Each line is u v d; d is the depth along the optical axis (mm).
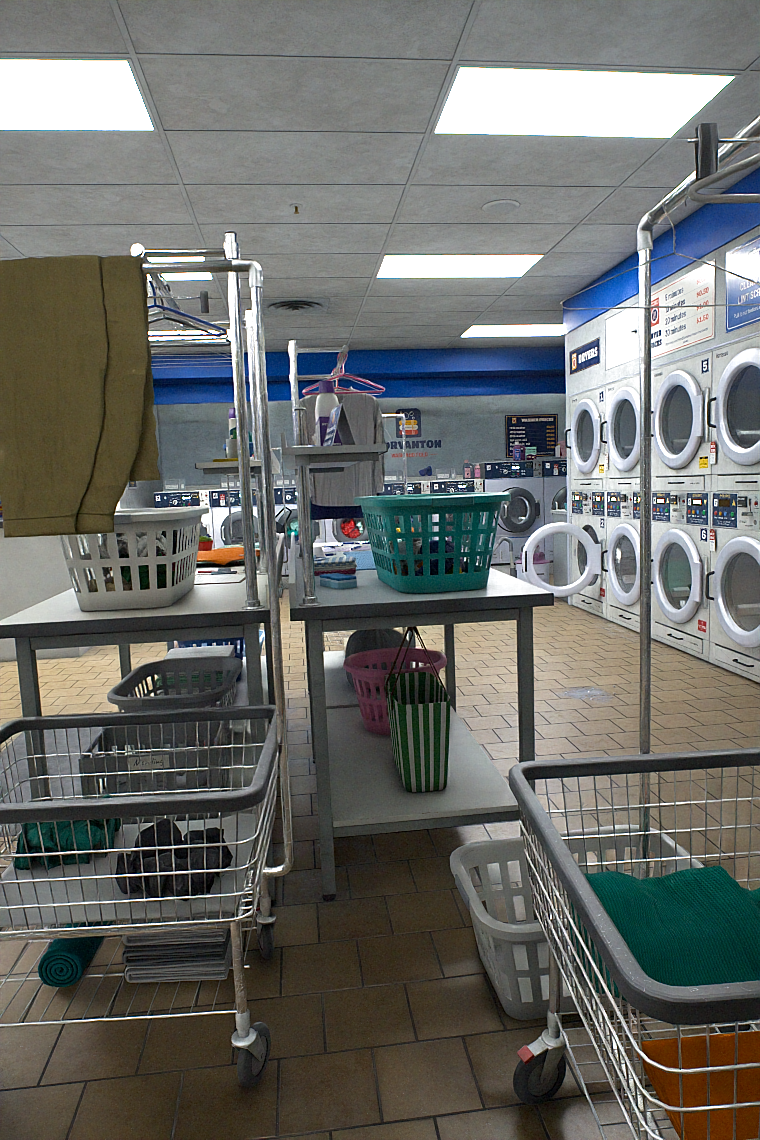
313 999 1801
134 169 3741
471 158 3781
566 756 3320
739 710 3852
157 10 2502
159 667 3114
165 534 2355
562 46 2813
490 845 1990
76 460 1527
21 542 5640
